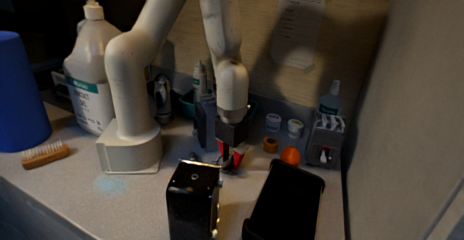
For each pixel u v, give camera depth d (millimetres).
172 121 752
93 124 618
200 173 364
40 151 532
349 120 739
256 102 790
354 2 615
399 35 441
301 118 787
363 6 610
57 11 859
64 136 634
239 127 509
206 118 583
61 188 484
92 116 605
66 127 671
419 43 344
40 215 572
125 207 458
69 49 973
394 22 492
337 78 706
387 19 553
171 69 972
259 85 827
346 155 666
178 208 343
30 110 560
